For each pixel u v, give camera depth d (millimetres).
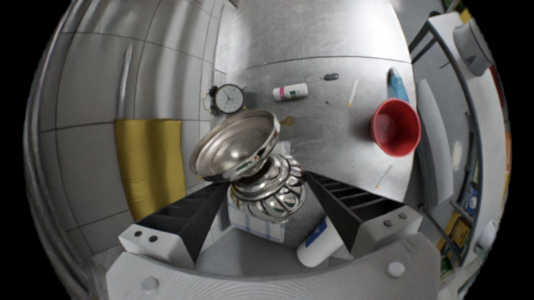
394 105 195
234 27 411
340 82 297
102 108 147
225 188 120
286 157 139
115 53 137
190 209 71
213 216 85
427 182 593
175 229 59
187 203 83
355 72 274
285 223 422
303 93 319
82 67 75
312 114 343
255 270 358
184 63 312
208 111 426
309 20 294
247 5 370
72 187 84
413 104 213
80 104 96
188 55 316
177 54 284
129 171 174
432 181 548
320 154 347
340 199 71
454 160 523
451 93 460
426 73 592
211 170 107
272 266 377
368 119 279
